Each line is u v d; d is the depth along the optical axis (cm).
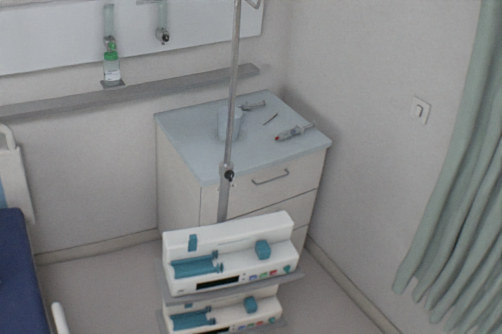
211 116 203.9
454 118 132.4
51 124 190.7
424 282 123.1
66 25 172.4
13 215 163.7
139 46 186.4
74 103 182.9
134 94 190.9
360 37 176.2
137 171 215.2
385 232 165.2
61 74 185.4
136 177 216.2
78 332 173.3
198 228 113.4
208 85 203.3
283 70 228.6
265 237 112.4
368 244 175.3
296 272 111.3
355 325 167.0
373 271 171.0
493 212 95.9
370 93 173.1
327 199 204.2
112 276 208.5
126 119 203.5
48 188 200.3
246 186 171.6
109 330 175.5
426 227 121.0
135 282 205.0
